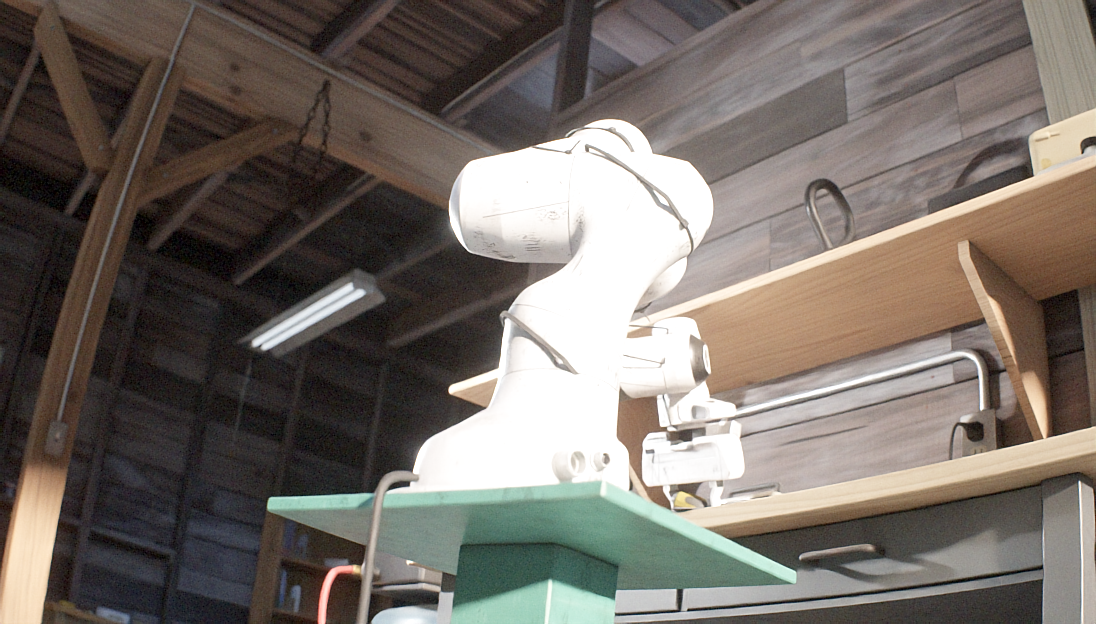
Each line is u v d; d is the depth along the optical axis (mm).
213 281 5927
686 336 1598
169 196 5537
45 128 4897
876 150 2072
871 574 1132
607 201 922
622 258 908
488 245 967
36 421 2742
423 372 6856
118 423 5358
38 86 4214
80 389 2855
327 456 6289
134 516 5273
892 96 2085
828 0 2350
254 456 5931
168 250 5859
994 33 1907
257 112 3643
